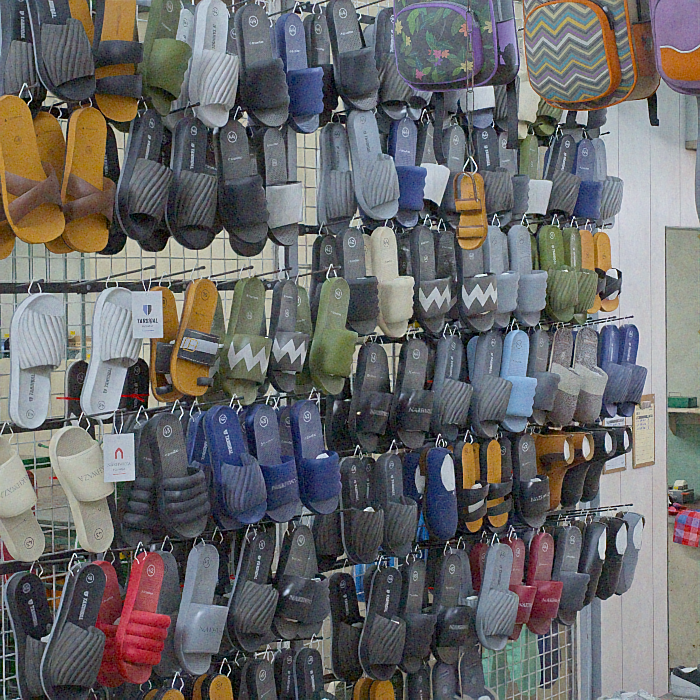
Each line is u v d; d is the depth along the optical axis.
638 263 6.369
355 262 4.572
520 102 5.209
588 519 5.720
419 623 4.726
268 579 4.320
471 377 5.101
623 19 3.783
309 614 4.392
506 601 4.902
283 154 4.341
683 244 8.609
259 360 4.049
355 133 4.569
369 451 4.649
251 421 4.105
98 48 3.798
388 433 4.784
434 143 4.253
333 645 4.711
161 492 3.857
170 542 4.030
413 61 4.030
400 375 4.728
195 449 4.068
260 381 4.074
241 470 3.948
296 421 4.243
